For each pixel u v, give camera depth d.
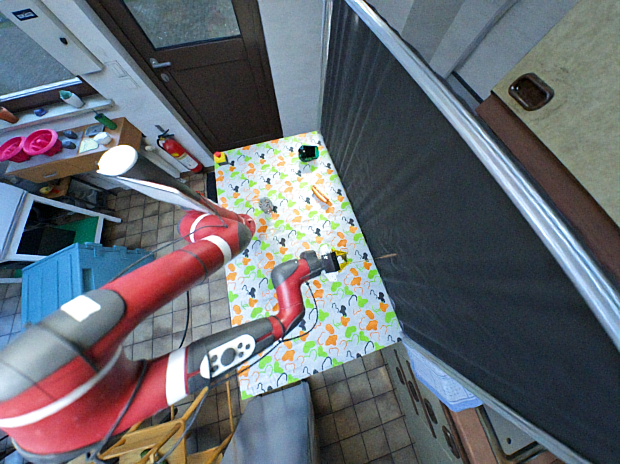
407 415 1.056
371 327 0.729
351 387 1.268
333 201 0.950
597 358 0.194
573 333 0.214
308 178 1.005
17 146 1.030
